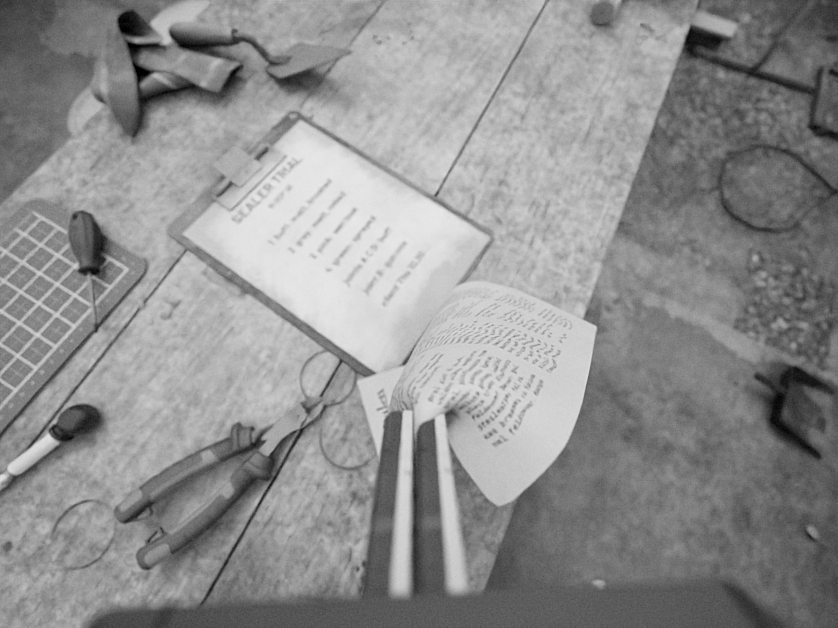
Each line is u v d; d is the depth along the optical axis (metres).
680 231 1.415
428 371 0.129
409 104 0.490
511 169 0.466
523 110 0.497
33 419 0.348
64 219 0.409
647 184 1.476
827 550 1.091
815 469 1.162
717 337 1.284
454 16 0.547
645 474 1.131
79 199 0.422
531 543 1.057
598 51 0.540
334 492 0.342
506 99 0.502
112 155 0.442
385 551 0.067
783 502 1.127
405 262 0.414
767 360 1.266
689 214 1.442
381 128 0.476
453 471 0.353
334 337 0.383
